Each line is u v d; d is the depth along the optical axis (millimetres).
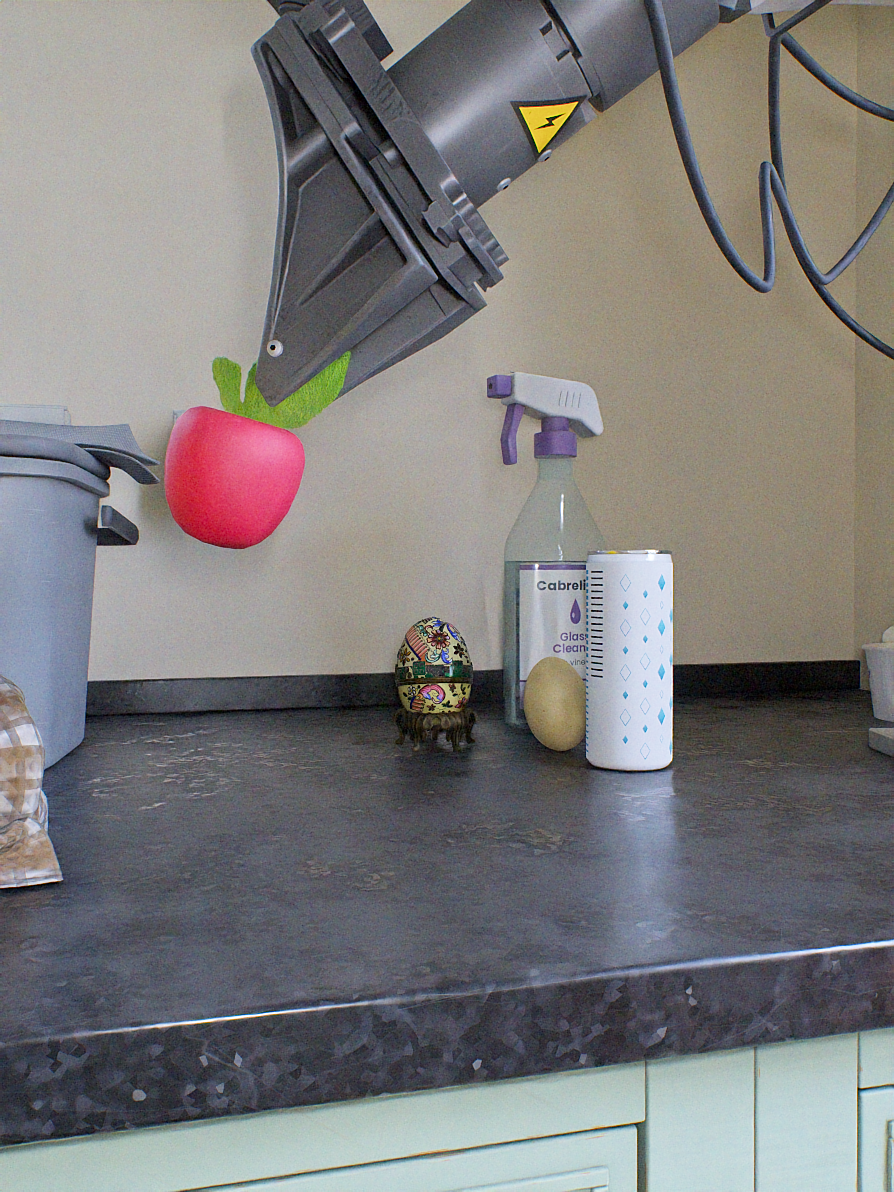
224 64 885
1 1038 259
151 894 374
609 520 986
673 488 1002
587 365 976
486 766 624
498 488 957
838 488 1049
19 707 420
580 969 301
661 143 991
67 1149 282
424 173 333
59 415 822
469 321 946
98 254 863
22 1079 259
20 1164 279
